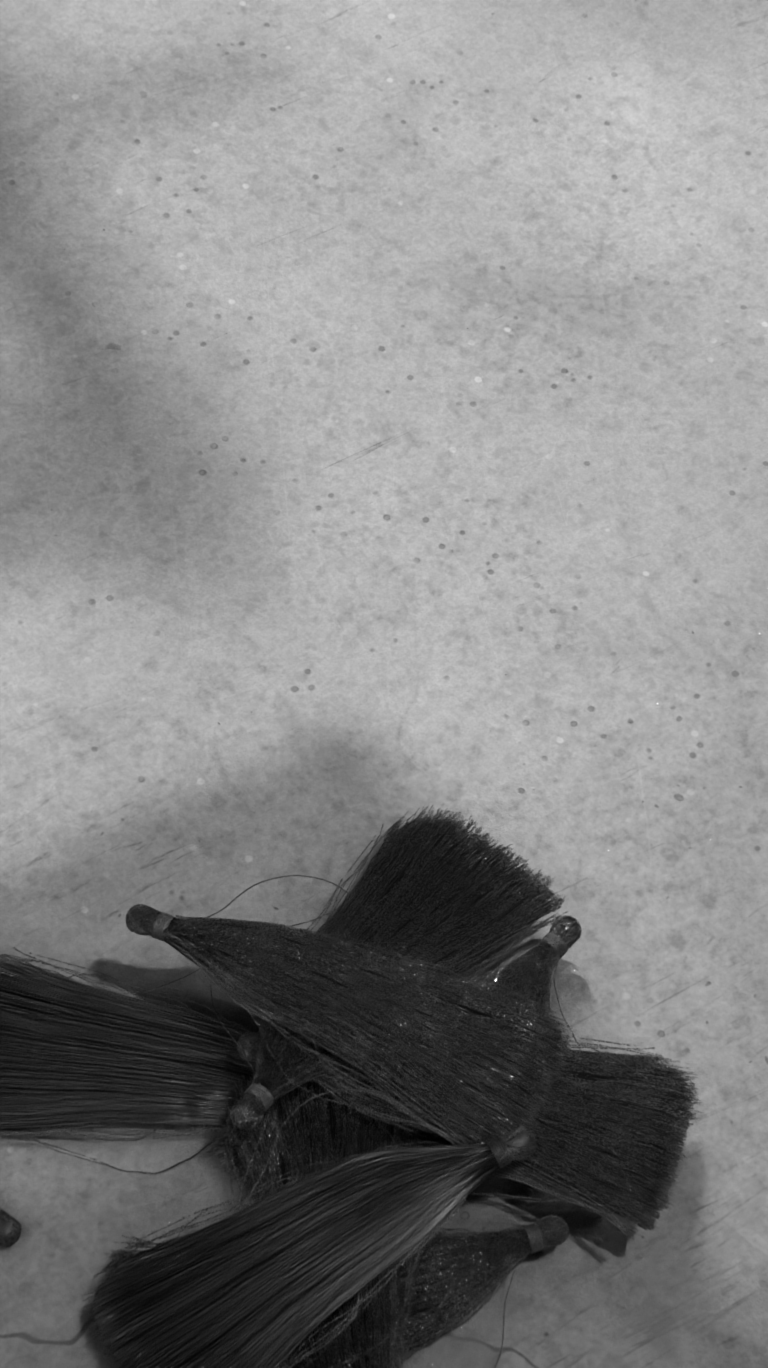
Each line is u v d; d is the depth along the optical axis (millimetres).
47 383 1285
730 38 1417
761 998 1170
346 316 1316
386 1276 1064
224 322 1309
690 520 1279
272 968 1104
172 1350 1060
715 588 1263
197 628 1231
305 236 1336
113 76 1372
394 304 1322
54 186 1338
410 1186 1075
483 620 1245
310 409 1290
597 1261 1111
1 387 1282
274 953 1110
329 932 1137
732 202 1367
